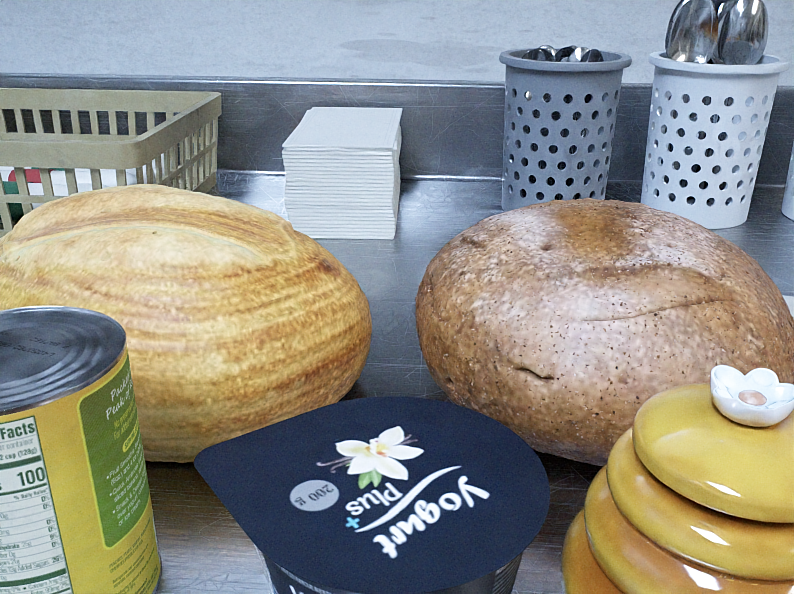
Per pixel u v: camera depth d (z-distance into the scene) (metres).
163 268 0.353
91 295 0.351
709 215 0.683
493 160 0.821
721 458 0.229
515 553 0.234
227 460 0.276
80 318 0.287
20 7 0.839
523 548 0.236
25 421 0.233
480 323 0.352
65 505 0.250
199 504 0.347
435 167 0.829
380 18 0.813
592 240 0.370
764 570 0.221
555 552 0.320
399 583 0.223
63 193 0.673
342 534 0.241
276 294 0.363
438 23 0.810
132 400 0.274
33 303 0.367
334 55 0.832
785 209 0.722
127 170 0.743
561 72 0.642
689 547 0.228
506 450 0.282
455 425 0.297
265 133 0.830
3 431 0.231
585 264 0.354
